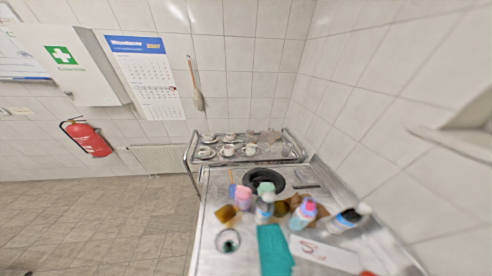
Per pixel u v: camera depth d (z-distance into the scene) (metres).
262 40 1.004
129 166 1.778
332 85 0.793
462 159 0.362
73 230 1.298
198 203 1.576
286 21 0.944
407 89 0.464
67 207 1.485
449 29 0.371
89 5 0.807
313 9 0.916
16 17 0.802
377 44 0.548
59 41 0.799
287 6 0.893
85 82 0.956
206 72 1.112
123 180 1.822
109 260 1.120
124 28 0.888
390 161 0.525
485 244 0.335
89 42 0.854
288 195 0.789
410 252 0.466
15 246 1.179
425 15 0.414
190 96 1.233
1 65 0.947
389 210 0.537
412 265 0.452
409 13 0.449
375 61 0.559
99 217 1.408
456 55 0.362
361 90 0.623
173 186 1.767
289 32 0.987
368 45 0.583
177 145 1.503
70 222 1.359
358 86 0.637
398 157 0.499
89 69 0.907
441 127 0.402
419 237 0.454
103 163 1.695
